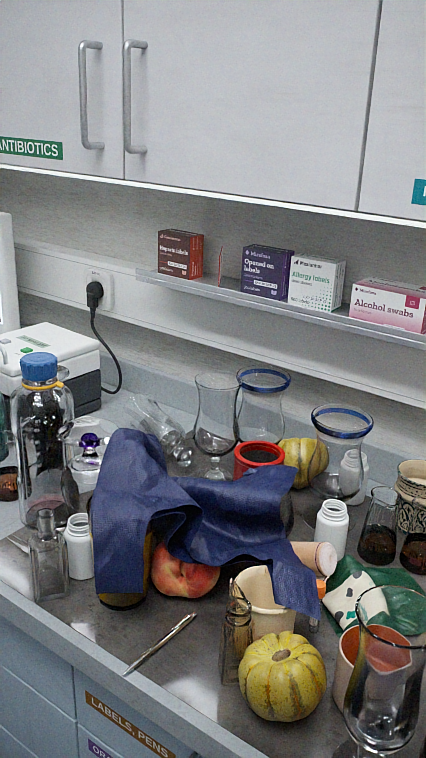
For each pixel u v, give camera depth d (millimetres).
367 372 1116
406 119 678
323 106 726
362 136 712
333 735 715
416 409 1139
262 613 760
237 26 758
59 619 859
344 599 878
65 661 910
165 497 870
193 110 827
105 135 924
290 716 685
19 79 992
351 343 1118
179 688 766
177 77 826
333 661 812
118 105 895
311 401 1264
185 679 778
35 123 999
